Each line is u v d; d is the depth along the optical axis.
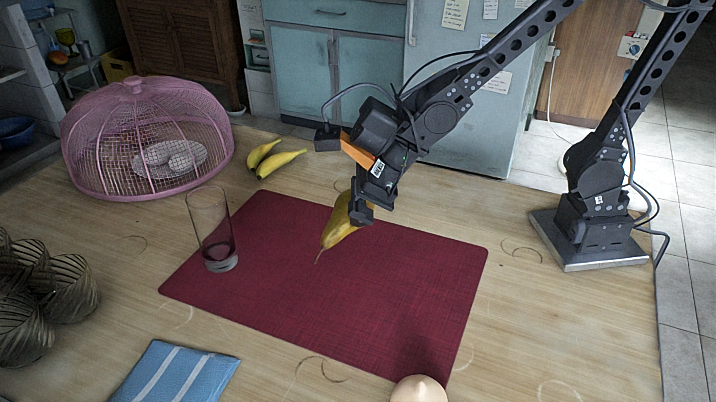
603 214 0.838
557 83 2.722
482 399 0.661
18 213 1.005
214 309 0.791
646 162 2.501
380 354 0.718
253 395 0.670
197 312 0.788
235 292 0.820
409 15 1.983
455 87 0.688
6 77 2.355
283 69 2.625
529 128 2.807
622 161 0.775
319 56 2.488
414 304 0.794
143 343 0.742
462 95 0.698
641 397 0.662
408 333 0.748
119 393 0.664
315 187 1.066
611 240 0.850
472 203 1.013
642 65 0.712
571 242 0.859
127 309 0.796
